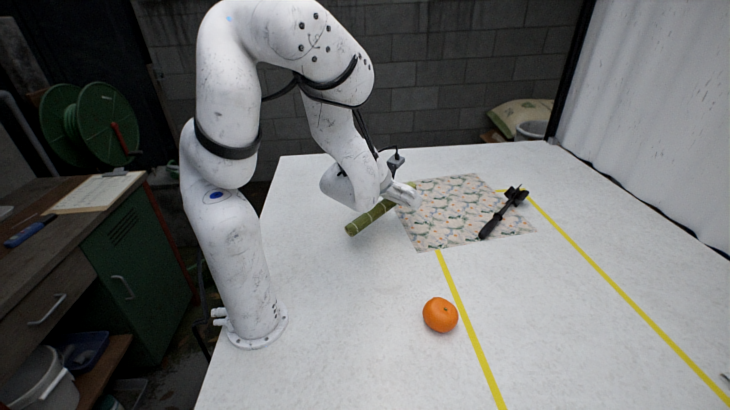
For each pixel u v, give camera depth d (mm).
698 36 816
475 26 2487
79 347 1277
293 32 379
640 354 587
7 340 832
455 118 2876
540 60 2650
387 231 920
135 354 1400
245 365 600
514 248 839
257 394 555
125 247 1286
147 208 1442
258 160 2987
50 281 960
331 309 699
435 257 823
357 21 2424
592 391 537
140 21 2346
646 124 980
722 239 794
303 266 815
